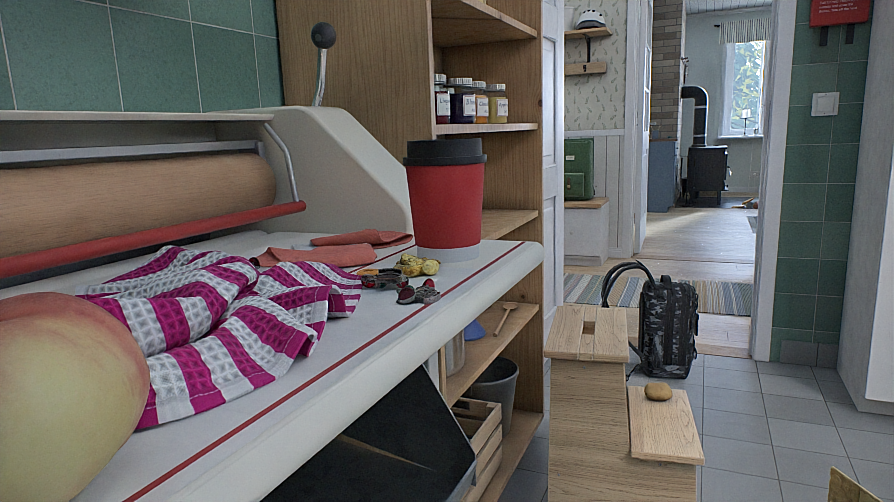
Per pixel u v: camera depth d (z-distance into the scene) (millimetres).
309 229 831
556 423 1479
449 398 1237
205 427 276
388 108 1086
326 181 804
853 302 2186
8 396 188
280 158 827
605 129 4418
